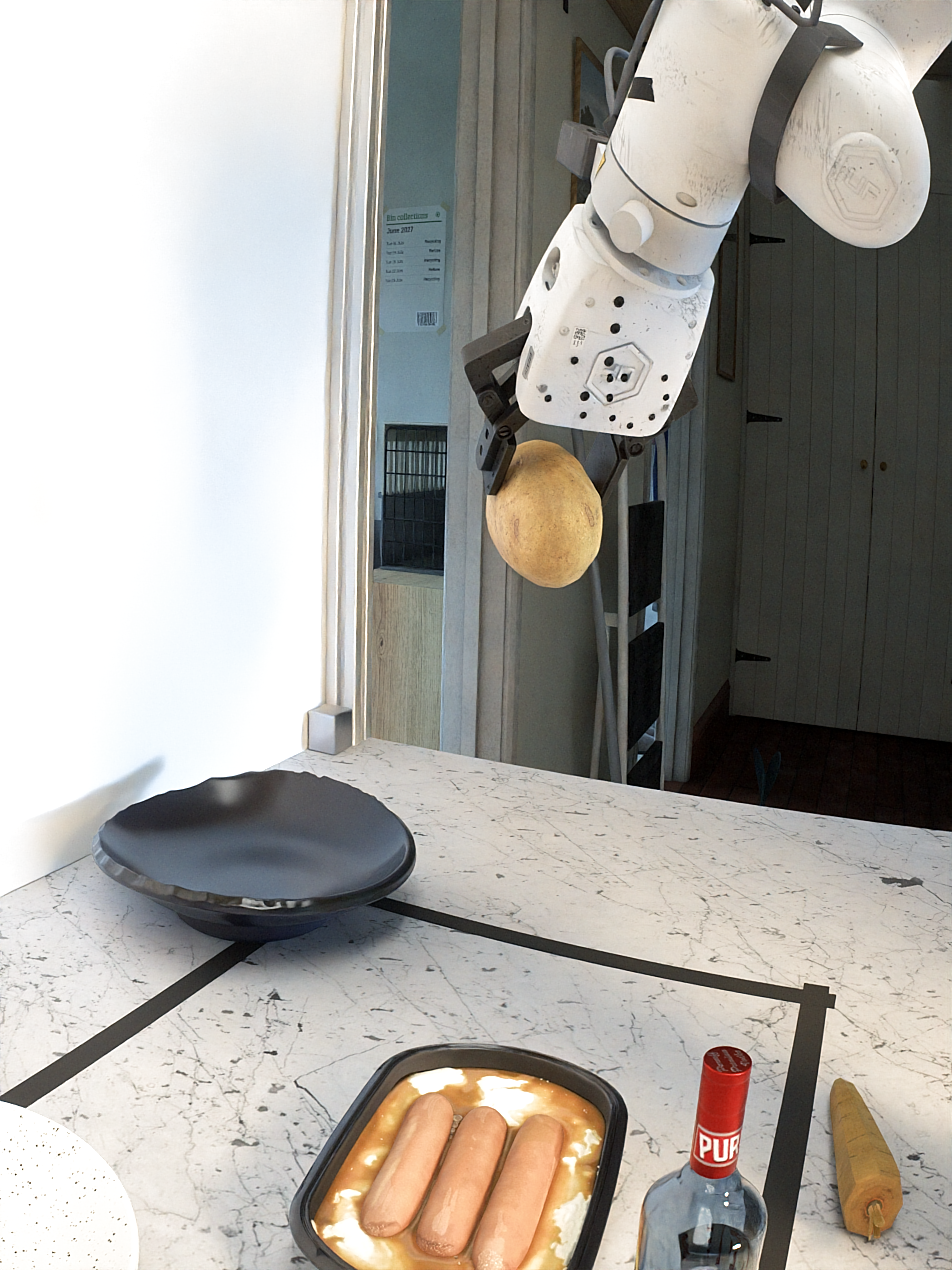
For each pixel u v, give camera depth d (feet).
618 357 1.802
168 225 2.669
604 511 7.848
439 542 8.582
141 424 2.657
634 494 8.713
